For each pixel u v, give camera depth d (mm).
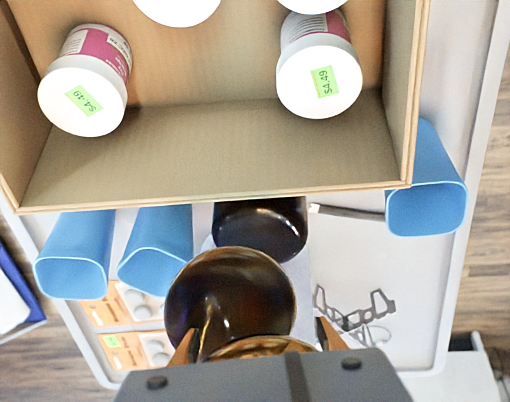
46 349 2321
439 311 762
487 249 1884
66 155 509
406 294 746
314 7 404
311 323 610
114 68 469
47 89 453
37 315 2088
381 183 444
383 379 167
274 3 482
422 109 555
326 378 171
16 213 472
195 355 269
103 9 489
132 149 505
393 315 777
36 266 568
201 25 496
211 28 498
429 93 543
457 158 594
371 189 447
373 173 451
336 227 666
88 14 492
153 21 495
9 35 475
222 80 532
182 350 259
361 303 761
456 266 689
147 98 547
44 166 502
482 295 2044
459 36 504
